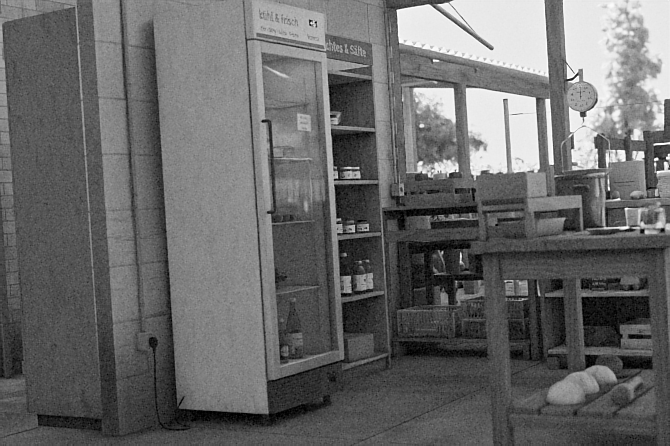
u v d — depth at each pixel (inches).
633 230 146.23
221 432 178.40
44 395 192.08
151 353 187.44
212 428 182.29
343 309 241.41
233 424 184.54
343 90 238.83
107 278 180.26
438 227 262.57
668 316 131.57
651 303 132.55
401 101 271.57
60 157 187.19
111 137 181.23
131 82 186.20
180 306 188.66
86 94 181.00
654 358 132.65
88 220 184.18
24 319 194.04
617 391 140.36
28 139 191.37
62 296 188.46
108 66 181.40
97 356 184.47
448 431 168.45
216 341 184.60
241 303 181.28
